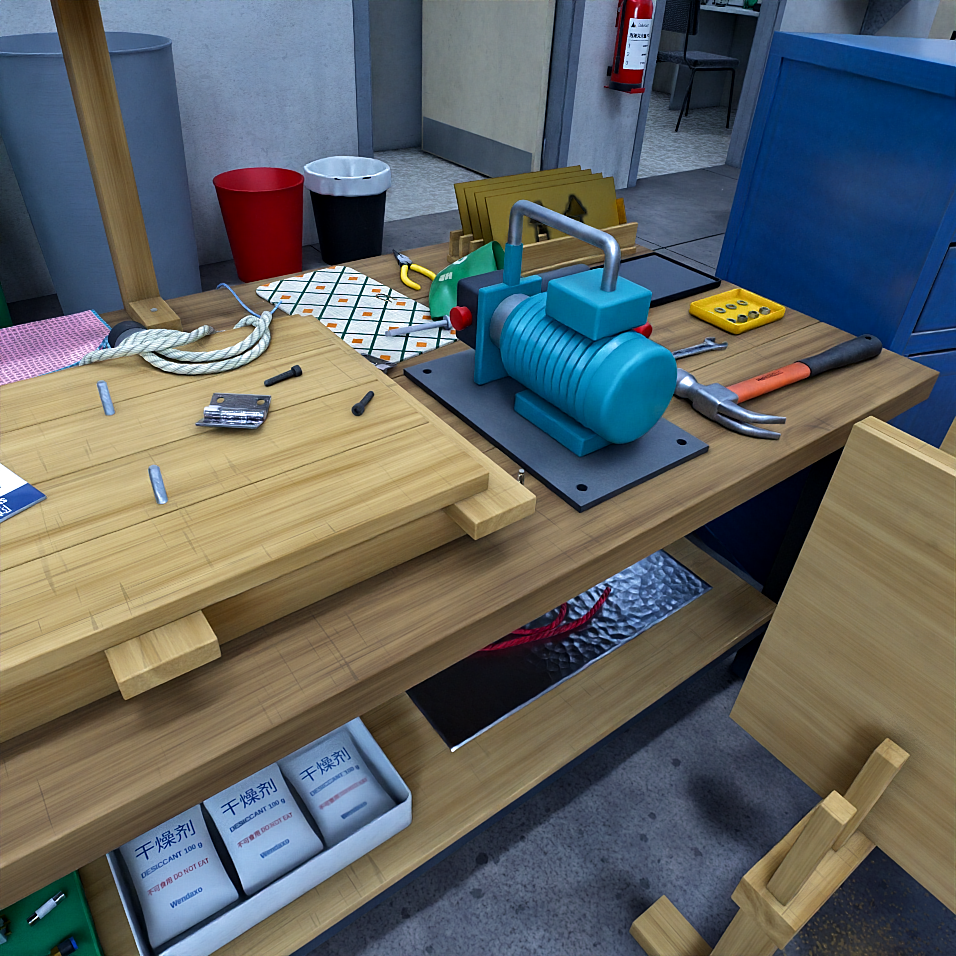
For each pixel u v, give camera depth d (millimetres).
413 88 4167
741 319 995
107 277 2090
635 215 3451
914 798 648
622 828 1053
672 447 733
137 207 861
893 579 597
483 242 1079
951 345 1026
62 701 457
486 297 752
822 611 666
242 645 517
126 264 887
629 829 1052
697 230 3314
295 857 772
